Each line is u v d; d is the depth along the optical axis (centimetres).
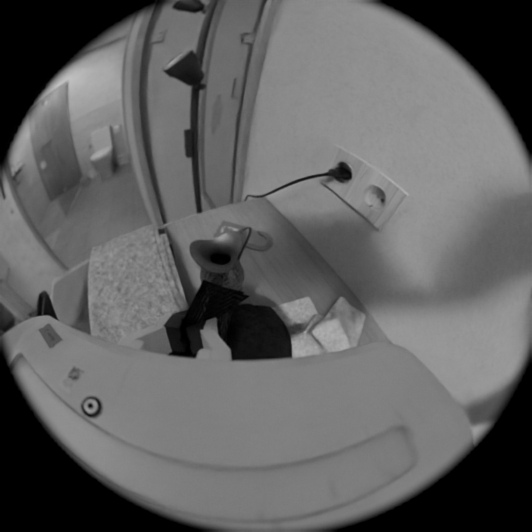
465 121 5.3
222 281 23.2
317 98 21.9
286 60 20.0
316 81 19.6
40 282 47.4
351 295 34.0
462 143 7.7
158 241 29.7
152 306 22.4
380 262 26.8
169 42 22.2
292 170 36.4
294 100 25.8
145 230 32.6
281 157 37.3
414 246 20.3
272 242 38.3
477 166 7.2
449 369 15.3
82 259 94.0
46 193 102.4
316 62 16.5
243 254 35.4
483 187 7.5
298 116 27.5
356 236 29.5
